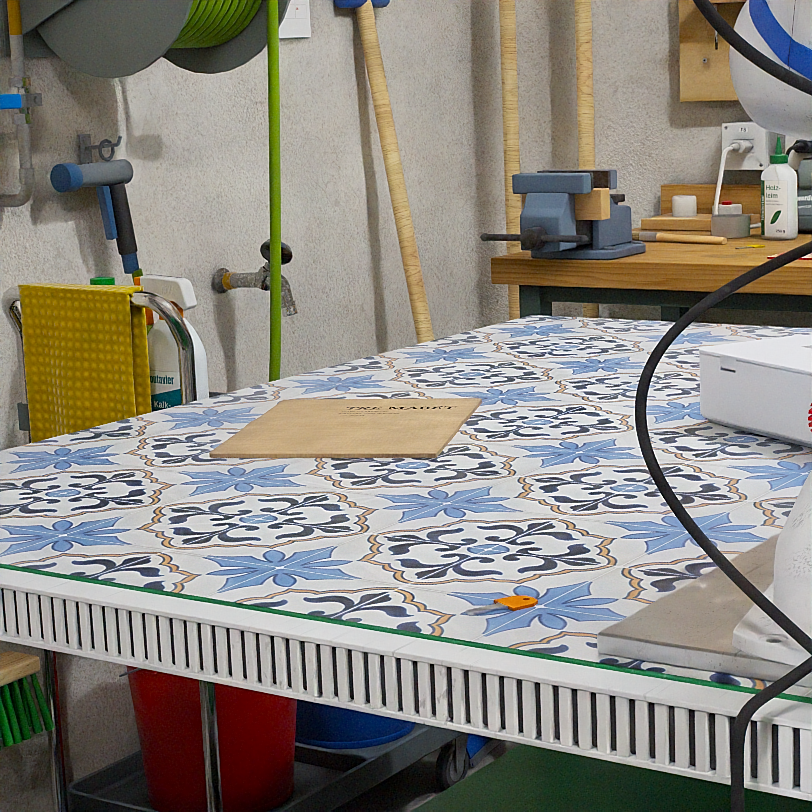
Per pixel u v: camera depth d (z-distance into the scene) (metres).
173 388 2.579
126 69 2.565
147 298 2.439
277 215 2.700
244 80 3.109
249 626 1.225
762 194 3.066
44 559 1.404
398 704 1.170
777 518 1.435
